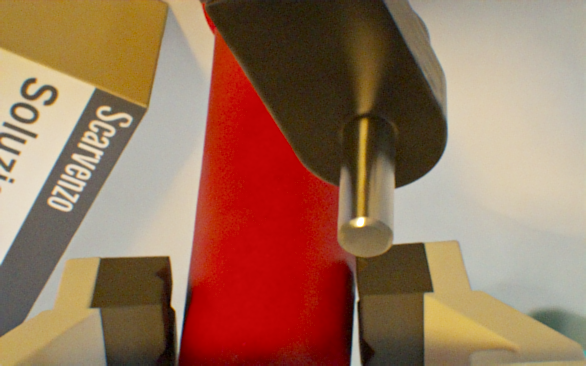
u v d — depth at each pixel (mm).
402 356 195
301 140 140
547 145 291
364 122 136
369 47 131
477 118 287
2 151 259
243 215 206
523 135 290
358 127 136
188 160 299
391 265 198
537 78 279
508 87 281
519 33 272
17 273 281
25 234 274
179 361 197
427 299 190
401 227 309
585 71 277
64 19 255
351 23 130
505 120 287
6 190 266
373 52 132
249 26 130
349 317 202
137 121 252
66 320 187
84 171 261
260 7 129
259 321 191
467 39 274
